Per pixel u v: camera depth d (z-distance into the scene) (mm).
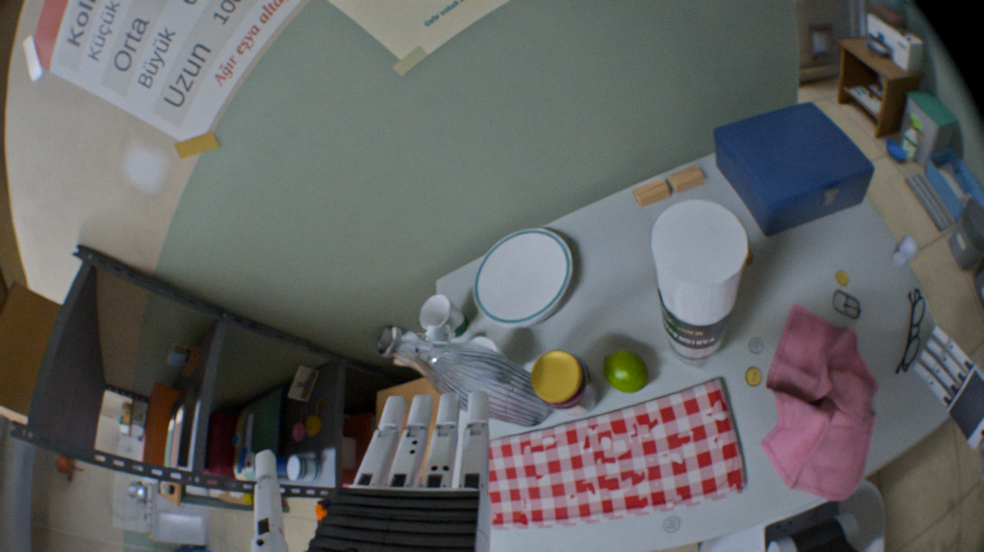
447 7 270
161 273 628
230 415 1458
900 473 285
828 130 201
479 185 559
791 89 259
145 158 355
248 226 570
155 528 2597
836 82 502
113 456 442
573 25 286
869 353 196
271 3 218
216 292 741
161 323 825
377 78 358
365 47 312
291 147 437
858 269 220
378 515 133
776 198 270
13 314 282
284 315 884
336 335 1020
